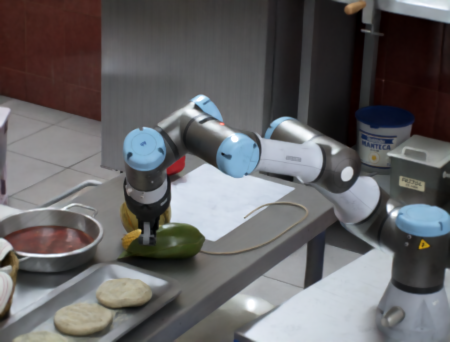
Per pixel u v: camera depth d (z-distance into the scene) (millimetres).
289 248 2377
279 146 1962
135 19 4258
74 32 5271
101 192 2520
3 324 1991
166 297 2091
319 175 2007
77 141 5125
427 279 2167
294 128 2102
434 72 4479
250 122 4140
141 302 2091
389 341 2191
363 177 2244
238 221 2421
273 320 2242
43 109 5444
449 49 4423
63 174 4815
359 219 2212
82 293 2128
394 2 3856
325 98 4468
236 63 4100
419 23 4453
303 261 4227
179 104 4268
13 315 2018
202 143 1920
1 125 4216
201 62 4170
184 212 2448
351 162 2027
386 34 4532
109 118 4444
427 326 2192
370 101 4578
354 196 2192
